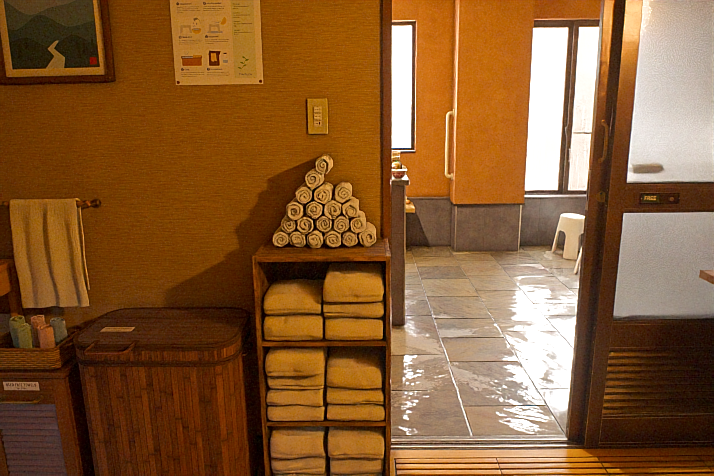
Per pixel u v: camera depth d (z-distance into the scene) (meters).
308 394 1.807
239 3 1.784
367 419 1.817
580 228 4.902
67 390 1.764
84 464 1.860
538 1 5.007
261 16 1.794
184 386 1.714
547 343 3.159
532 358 2.970
